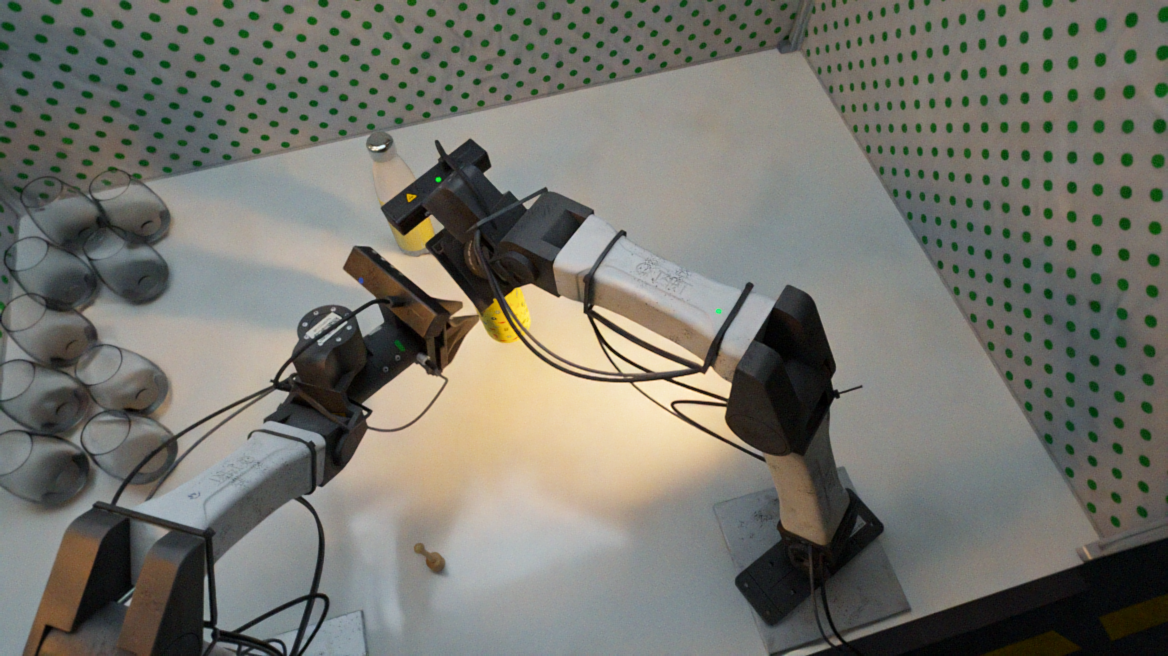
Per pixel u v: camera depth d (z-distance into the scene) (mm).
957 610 879
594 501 942
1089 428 887
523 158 1220
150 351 1049
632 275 587
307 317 696
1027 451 971
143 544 512
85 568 483
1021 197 900
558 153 1225
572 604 882
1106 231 792
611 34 1208
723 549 912
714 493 946
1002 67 877
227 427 993
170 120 1110
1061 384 914
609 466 964
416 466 965
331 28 1053
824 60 1266
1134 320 786
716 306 566
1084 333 858
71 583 482
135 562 518
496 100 1261
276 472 614
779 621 852
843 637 863
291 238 1144
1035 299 921
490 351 1047
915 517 930
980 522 927
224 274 1112
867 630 866
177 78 1052
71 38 959
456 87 1211
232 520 565
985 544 913
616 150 1227
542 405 1006
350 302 1087
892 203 1171
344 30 1062
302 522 931
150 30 980
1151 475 816
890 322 1066
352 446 718
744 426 604
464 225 669
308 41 1061
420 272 1112
